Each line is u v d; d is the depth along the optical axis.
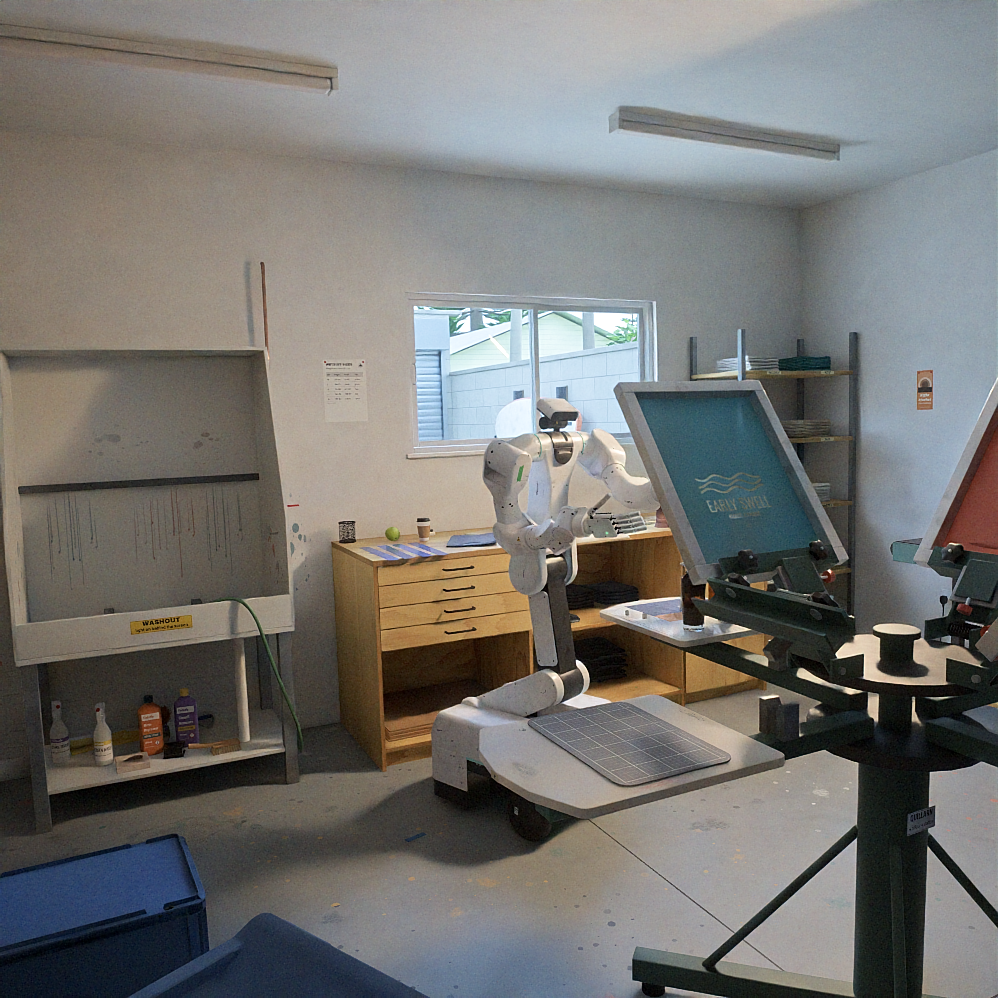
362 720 3.803
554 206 4.501
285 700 3.437
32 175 3.460
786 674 2.154
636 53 2.893
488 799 3.281
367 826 3.088
